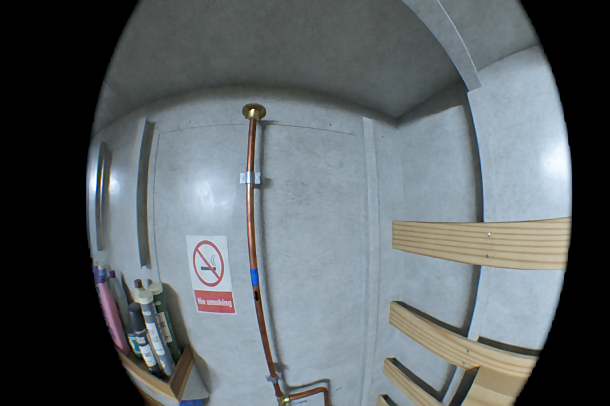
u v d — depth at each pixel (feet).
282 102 1.461
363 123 1.650
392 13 0.687
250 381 1.081
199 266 1.031
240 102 1.275
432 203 1.636
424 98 1.575
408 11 0.633
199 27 0.504
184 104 0.985
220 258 1.137
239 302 1.178
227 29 0.655
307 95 1.580
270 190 1.383
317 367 1.437
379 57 1.119
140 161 0.650
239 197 1.258
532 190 0.404
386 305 1.902
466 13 0.399
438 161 1.528
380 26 0.815
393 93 1.600
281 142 1.445
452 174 1.350
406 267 2.019
